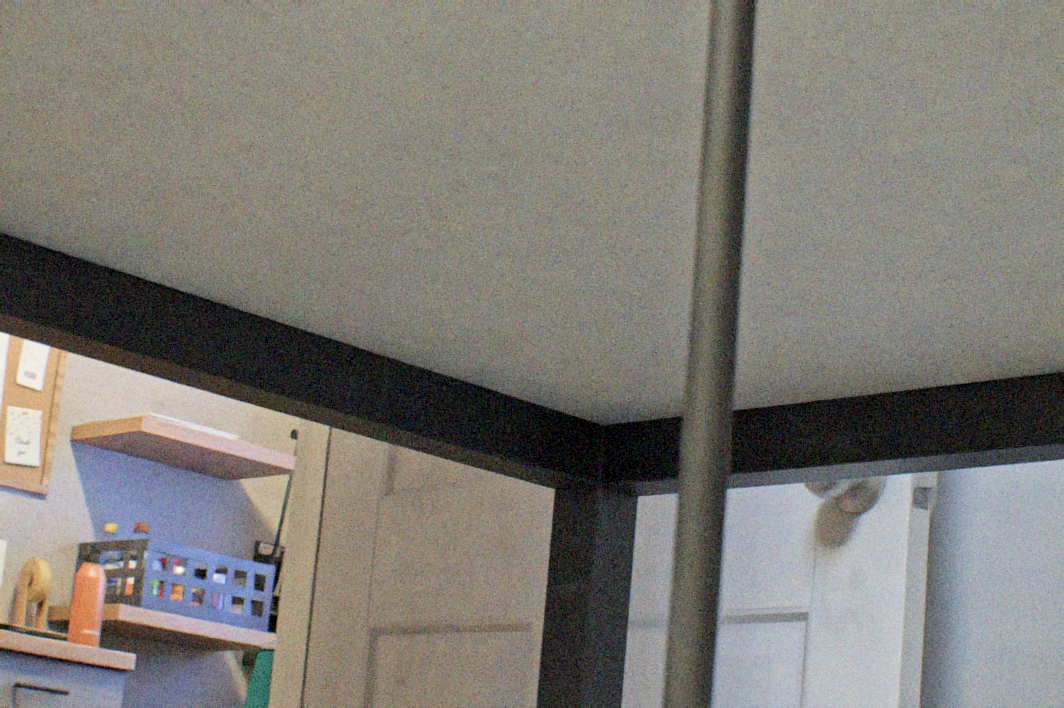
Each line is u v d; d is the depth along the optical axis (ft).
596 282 3.734
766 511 6.636
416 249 3.628
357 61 2.783
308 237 3.612
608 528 4.878
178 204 3.484
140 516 17.168
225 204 3.463
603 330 4.059
